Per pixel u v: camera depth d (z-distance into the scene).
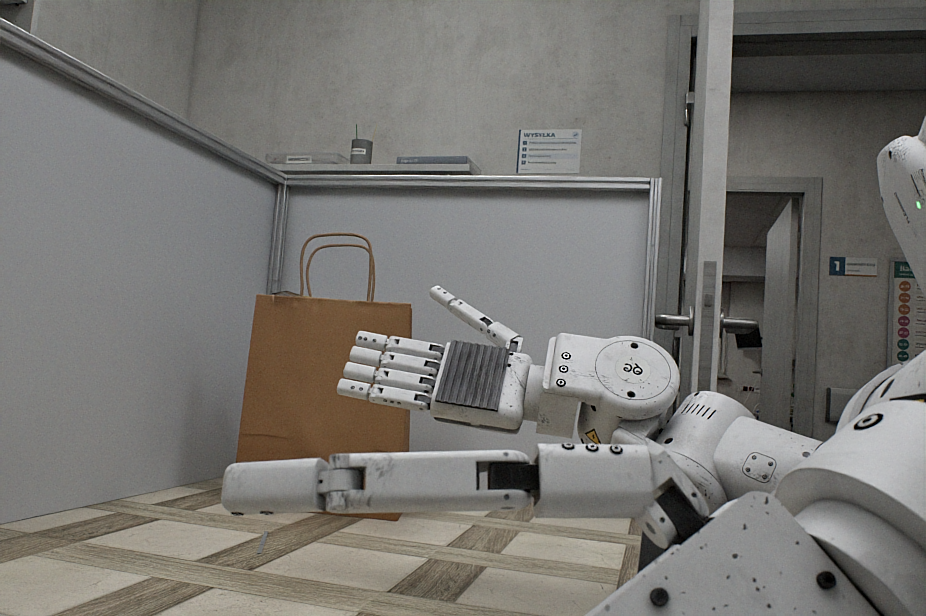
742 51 2.462
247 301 1.385
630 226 1.307
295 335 1.119
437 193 1.400
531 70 2.554
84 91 0.969
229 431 1.349
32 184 0.897
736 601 0.182
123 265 1.060
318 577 0.772
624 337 0.680
